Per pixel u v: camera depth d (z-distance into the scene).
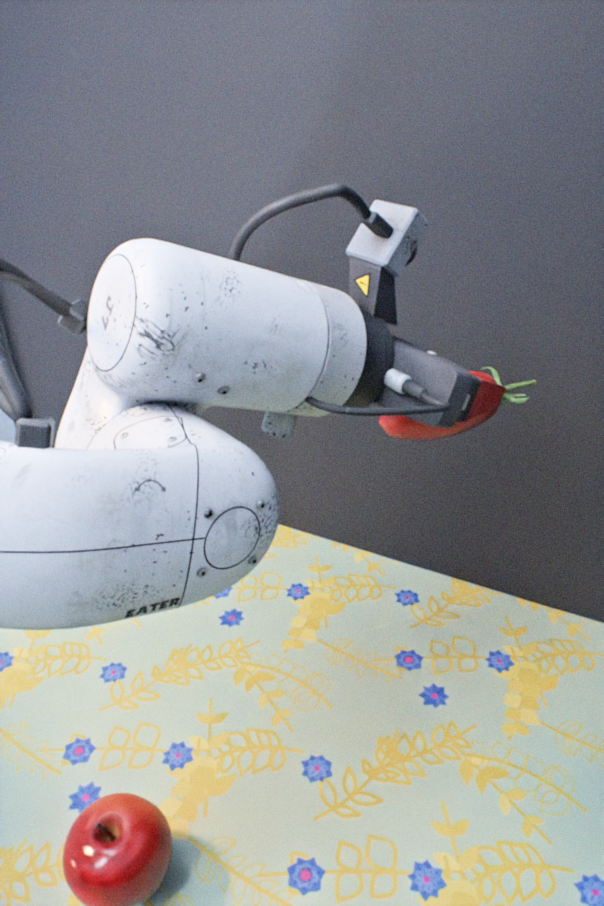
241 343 0.296
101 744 0.554
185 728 0.566
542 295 0.525
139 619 0.680
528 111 0.465
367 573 0.731
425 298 0.575
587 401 0.551
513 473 0.619
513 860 0.461
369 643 0.644
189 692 0.599
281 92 0.543
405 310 0.589
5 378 0.223
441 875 0.455
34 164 0.711
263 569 0.742
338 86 0.519
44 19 0.614
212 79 0.566
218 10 0.533
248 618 0.677
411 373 0.367
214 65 0.558
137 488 0.235
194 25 0.549
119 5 0.571
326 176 0.562
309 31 0.508
